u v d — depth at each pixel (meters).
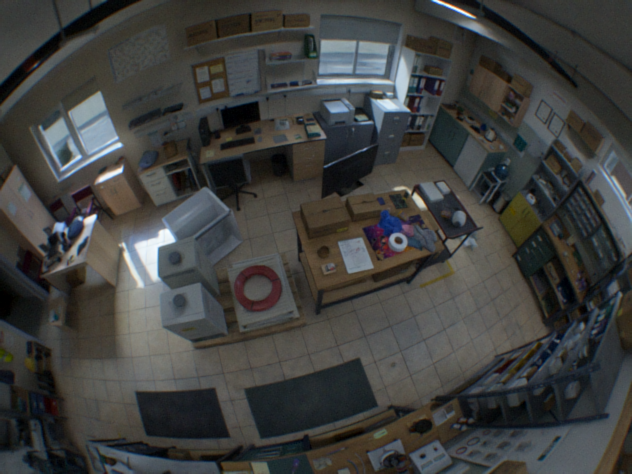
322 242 2.050
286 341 2.354
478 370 2.134
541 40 0.682
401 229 2.146
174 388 1.921
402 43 2.645
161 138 2.806
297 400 2.014
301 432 1.822
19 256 1.442
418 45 2.429
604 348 0.430
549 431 0.500
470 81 3.252
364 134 3.413
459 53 2.837
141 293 2.476
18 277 1.371
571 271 1.882
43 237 2.026
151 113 2.345
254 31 1.900
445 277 2.814
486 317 2.505
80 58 1.121
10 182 1.073
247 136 2.969
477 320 2.490
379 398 2.040
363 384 2.124
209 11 1.638
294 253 2.921
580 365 0.638
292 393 2.052
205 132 2.675
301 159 3.209
